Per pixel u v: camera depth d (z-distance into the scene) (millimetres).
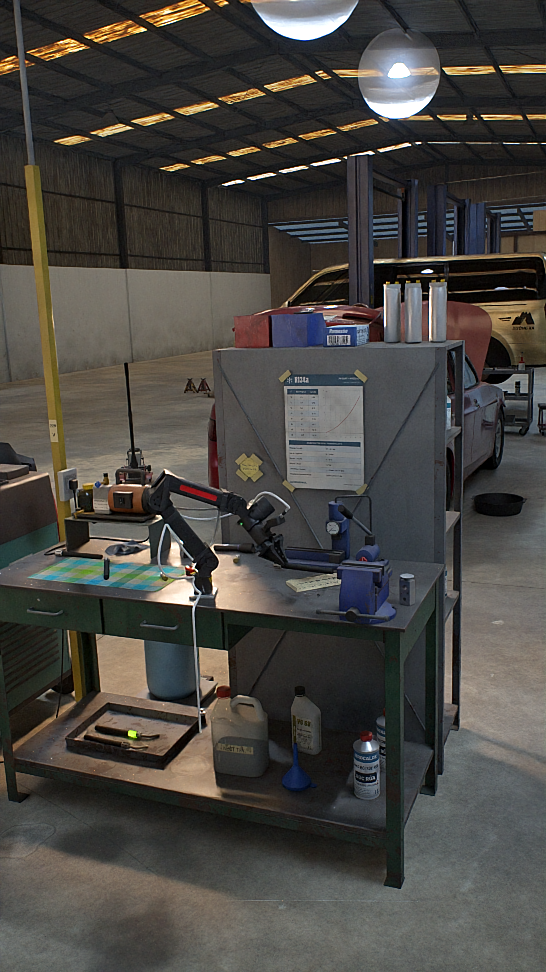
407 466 2990
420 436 2949
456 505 3357
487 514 6873
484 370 10550
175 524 2628
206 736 3201
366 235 11593
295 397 3083
